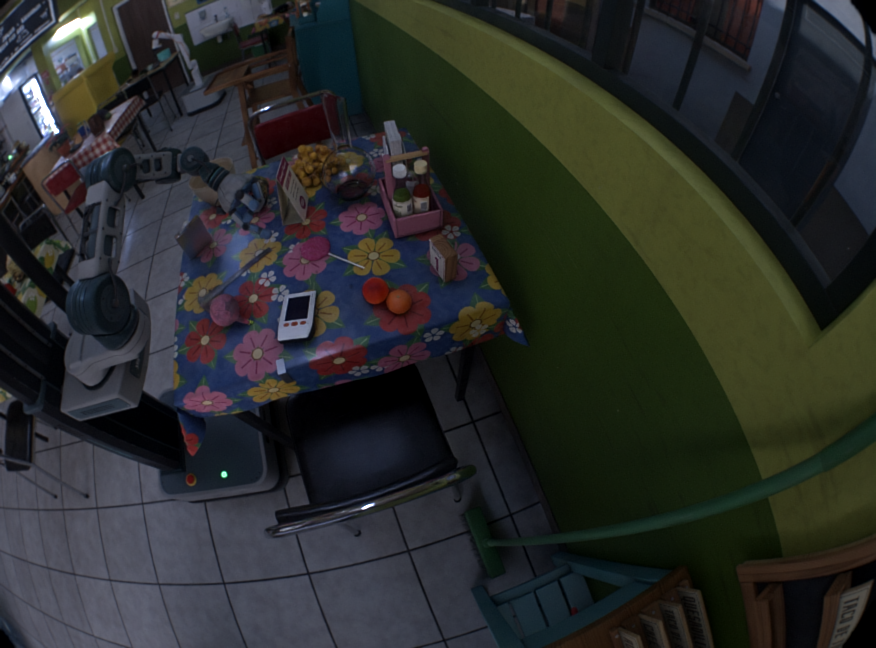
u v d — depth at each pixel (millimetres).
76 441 1262
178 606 916
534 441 1139
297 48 1994
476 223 1090
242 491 1051
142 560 1002
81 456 1223
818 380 202
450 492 1251
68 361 515
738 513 322
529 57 521
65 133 1492
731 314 323
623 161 429
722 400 357
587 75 474
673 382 453
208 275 849
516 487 1250
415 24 945
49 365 526
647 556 566
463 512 1210
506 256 951
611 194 481
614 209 487
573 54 478
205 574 1025
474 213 1078
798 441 229
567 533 623
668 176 360
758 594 224
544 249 742
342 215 936
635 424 571
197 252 887
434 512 1213
